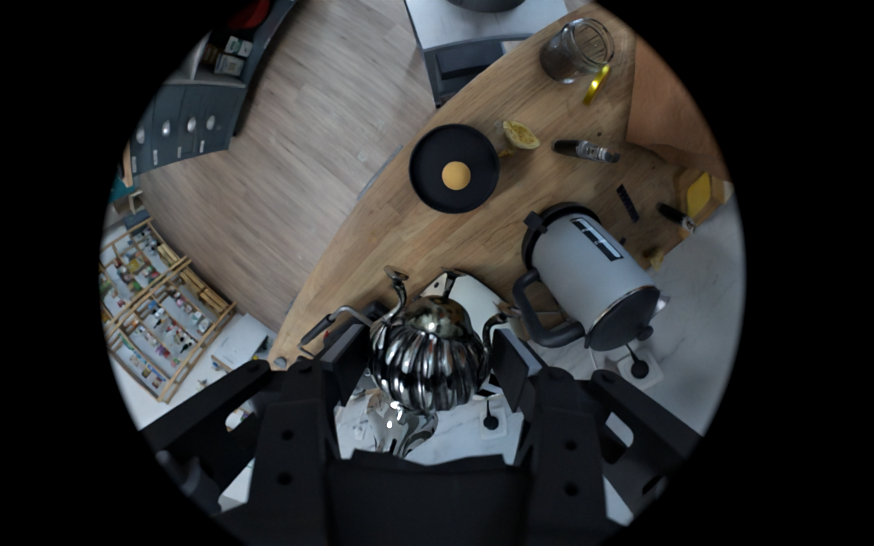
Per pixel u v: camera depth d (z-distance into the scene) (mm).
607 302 164
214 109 544
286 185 1171
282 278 1763
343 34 575
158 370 956
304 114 873
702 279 187
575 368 366
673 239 266
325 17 488
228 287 2041
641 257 317
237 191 1198
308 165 1082
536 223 283
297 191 1199
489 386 328
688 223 170
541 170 265
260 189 1190
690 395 128
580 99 180
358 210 346
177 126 397
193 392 1343
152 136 292
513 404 60
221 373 1788
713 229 178
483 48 448
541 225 284
